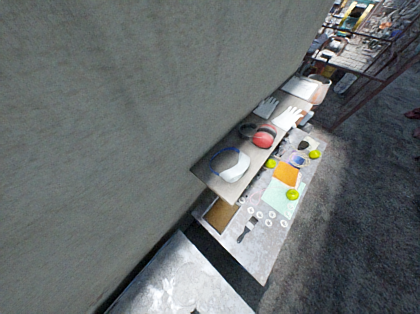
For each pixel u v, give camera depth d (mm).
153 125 280
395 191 2054
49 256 270
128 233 485
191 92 310
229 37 301
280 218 973
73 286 407
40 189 189
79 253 338
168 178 475
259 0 306
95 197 273
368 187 2071
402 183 2137
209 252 1524
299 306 1316
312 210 1838
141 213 472
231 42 316
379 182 2128
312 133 2681
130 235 508
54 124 161
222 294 774
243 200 1032
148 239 708
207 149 605
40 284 296
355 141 2610
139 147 286
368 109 3230
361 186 2075
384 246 1636
